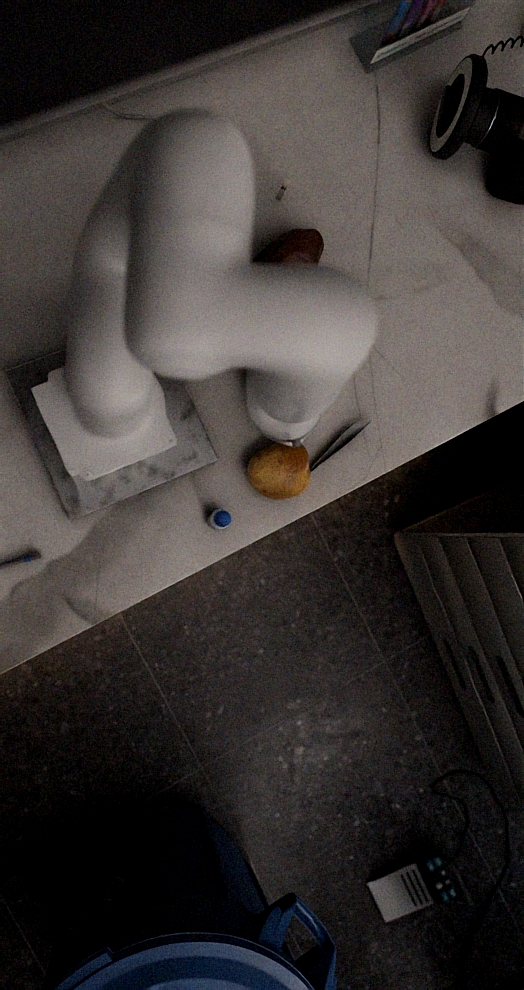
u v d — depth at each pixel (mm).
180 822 1699
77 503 845
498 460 2038
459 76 896
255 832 1864
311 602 1909
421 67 970
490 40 994
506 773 1861
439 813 1978
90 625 860
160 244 403
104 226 538
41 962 1741
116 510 870
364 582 1943
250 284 404
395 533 1915
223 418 901
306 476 874
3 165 848
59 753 1760
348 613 1931
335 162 940
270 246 877
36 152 857
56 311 859
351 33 949
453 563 1638
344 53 946
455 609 1737
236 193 416
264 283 406
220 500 898
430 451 1993
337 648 1922
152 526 879
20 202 852
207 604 1848
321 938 1336
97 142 873
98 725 1782
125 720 1797
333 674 1919
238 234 421
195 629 1840
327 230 936
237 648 1863
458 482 2010
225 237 411
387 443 948
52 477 840
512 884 2023
